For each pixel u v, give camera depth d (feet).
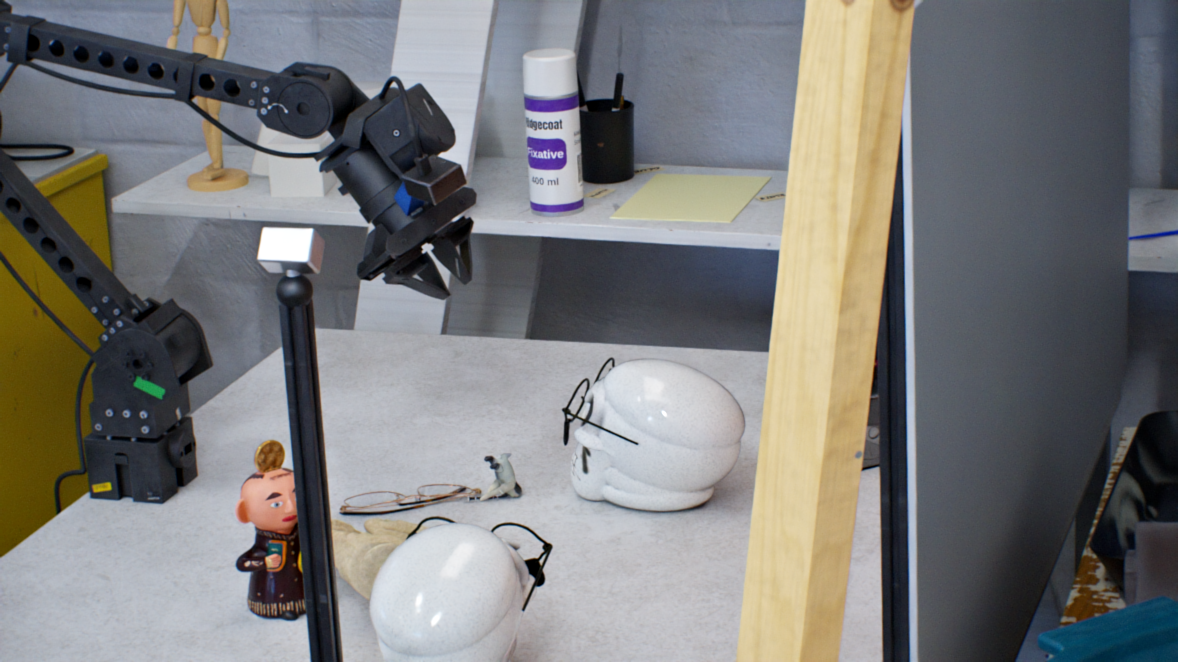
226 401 10.161
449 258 8.747
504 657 7.495
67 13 12.985
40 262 12.639
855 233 3.166
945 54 6.368
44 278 12.680
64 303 12.858
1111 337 9.508
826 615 3.284
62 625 8.230
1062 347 8.392
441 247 8.746
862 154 3.144
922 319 6.258
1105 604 7.302
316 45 12.549
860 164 3.146
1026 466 7.831
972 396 6.930
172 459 9.189
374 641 8.013
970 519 6.996
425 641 7.288
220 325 13.194
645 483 8.807
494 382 10.220
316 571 6.992
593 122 11.327
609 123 11.322
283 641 8.043
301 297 6.745
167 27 12.803
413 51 10.780
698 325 12.288
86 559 8.729
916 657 6.418
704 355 10.404
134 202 11.554
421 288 8.686
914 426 6.243
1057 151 8.099
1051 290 8.117
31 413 12.651
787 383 3.271
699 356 10.395
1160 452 8.153
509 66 11.813
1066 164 8.285
